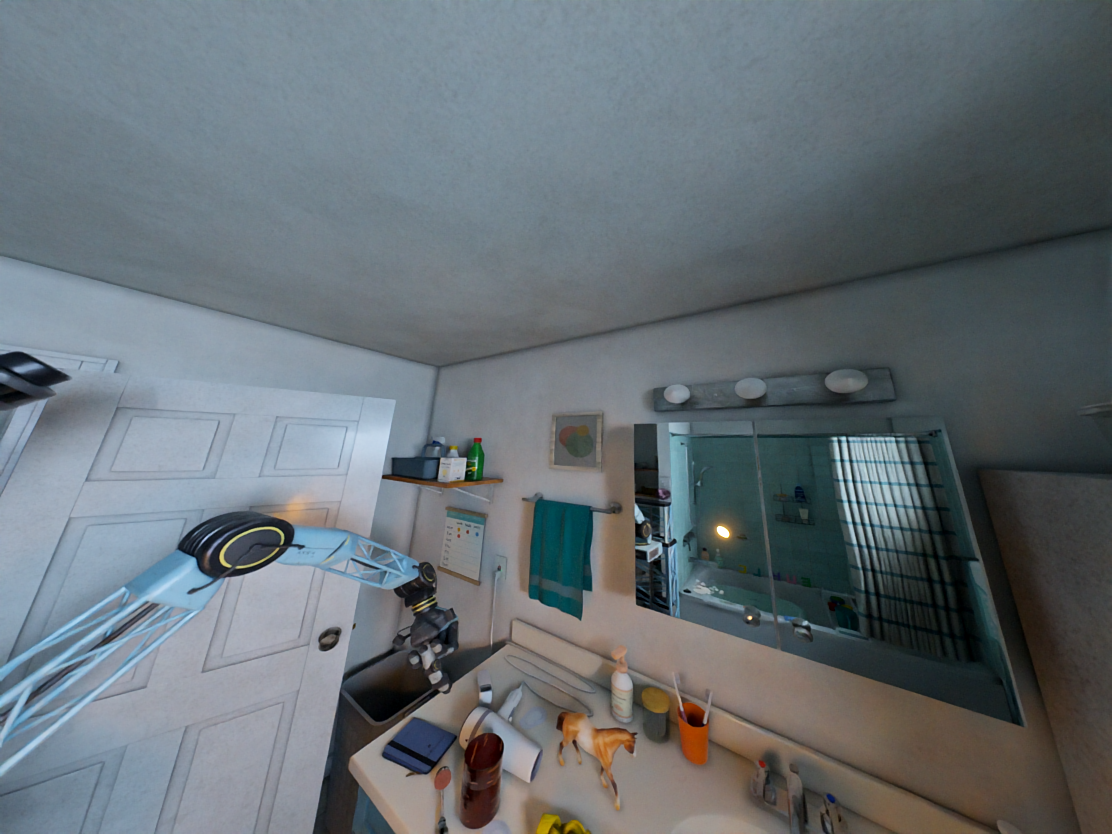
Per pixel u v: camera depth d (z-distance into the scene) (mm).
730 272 824
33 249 795
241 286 961
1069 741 500
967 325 713
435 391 1862
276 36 366
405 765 693
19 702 339
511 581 1237
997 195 563
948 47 361
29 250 800
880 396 745
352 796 1045
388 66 392
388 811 616
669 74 393
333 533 627
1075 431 600
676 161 511
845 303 850
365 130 473
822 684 704
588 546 1025
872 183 544
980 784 566
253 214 654
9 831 694
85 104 445
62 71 406
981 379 682
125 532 855
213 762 868
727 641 817
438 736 758
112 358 952
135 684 823
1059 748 521
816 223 642
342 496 1138
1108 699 427
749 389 811
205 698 879
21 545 763
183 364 1068
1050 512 481
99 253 806
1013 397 651
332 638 1009
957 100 415
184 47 378
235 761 890
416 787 652
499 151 501
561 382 1339
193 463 949
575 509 1052
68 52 385
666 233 682
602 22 347
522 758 676
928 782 597
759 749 720
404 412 1697
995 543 620
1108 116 429
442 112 445
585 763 710
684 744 734
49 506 795
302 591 1034
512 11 340
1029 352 654
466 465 1334
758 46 364
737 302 988
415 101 431
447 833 576
